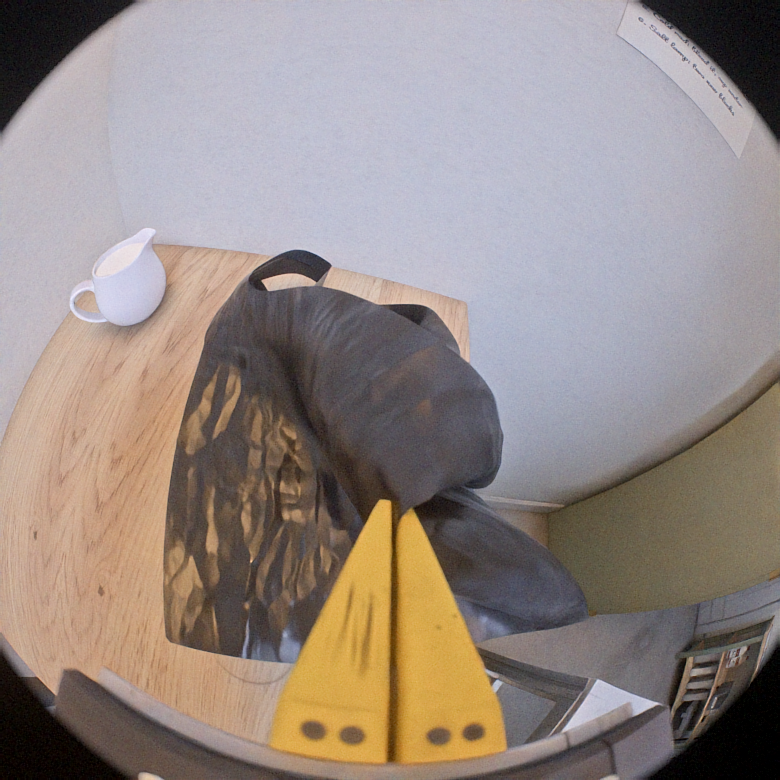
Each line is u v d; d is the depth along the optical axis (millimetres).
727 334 283
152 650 118
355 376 140
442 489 94
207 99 170
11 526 99
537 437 658
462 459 103
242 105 185
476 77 154
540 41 100
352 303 166
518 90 155
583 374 457
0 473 115
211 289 303
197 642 136
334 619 52
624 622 935
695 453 555
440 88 171
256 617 160
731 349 301
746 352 287
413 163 243
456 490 182
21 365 166
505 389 526
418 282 370
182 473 199
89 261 252
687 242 212
